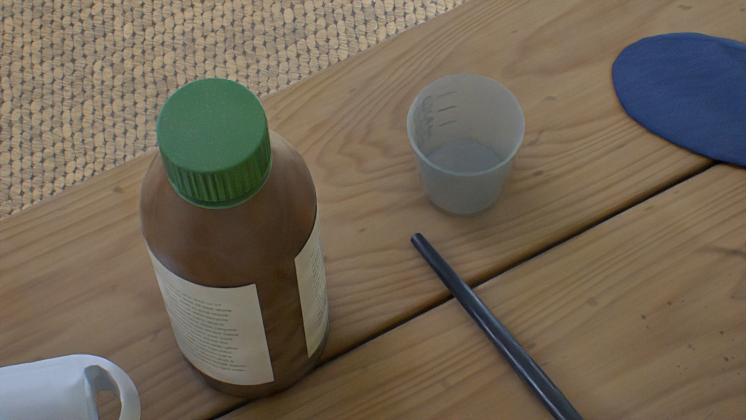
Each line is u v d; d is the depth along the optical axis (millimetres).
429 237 707
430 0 1703
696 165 720
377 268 701
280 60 1674
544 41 751
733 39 749
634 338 684
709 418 667
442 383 677
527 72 743
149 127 1642
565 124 731
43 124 1646
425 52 749
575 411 662
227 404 675
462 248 704
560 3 760
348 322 690
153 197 572
